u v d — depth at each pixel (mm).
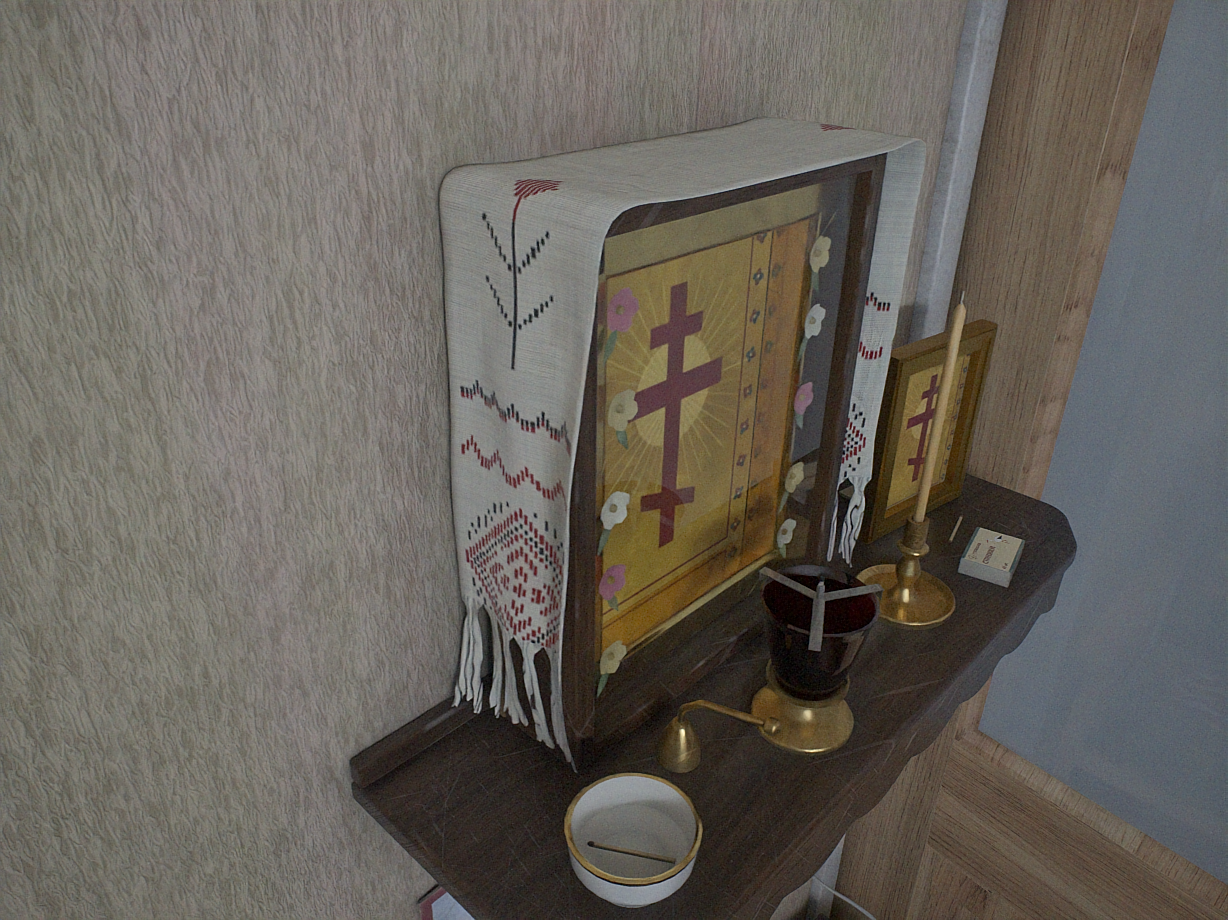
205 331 367
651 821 477
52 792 386
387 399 443
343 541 453
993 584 686
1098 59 716
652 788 476
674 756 517
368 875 552
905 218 552
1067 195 764
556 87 453
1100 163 738
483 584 505
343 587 463
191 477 384
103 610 376
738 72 549
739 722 557
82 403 342
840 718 552
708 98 537
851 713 560
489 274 415
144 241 339
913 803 1105
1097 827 923
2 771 367
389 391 443
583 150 476
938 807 1077
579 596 463
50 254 318
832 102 630
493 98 429
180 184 341
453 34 402
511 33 424
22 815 380
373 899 563
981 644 626
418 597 503
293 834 495
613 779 474
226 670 429
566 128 467
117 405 352
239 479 400
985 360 734
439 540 500
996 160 801
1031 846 990
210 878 464
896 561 710
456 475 483
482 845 477
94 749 394
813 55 597
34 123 302
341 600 465
